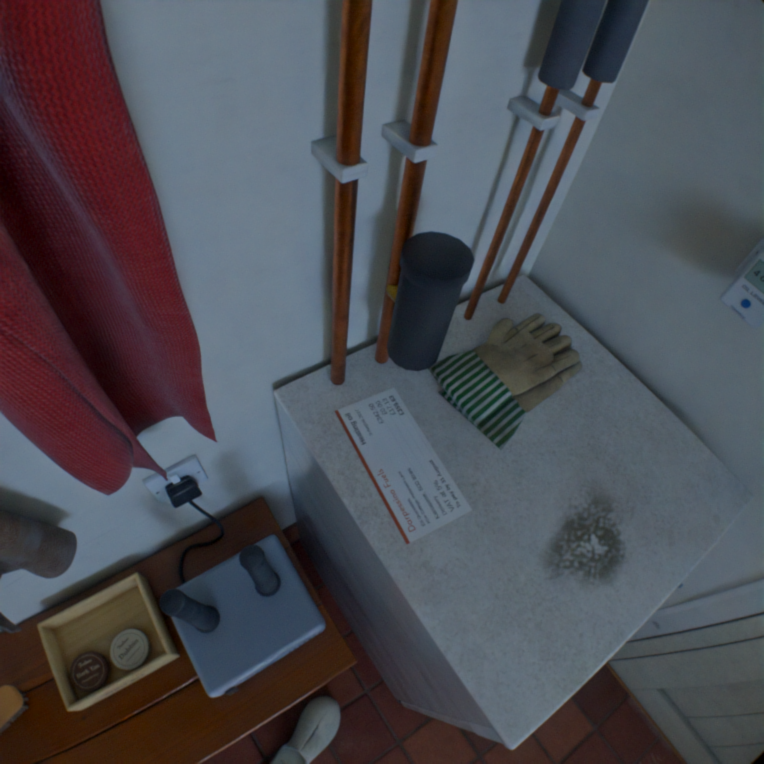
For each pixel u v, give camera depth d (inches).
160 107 12.57
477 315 31.28
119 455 15.17
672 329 27.56
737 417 26.04
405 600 21.10
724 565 30.75
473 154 21.84
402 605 22.48
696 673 36.79
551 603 21.13
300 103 15.00
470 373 27.22
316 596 34.32
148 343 15.95
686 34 19.40
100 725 27.73
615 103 24.27
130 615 31.84
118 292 13.86
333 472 23.94
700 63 19.59
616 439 26.65
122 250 11.08
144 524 30.92
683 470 25.83
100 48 7.34
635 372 31.31
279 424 31.23
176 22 11.09
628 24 17.03
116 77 7.96
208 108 13.41
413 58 16.00
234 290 19.76
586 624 20.66
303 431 25.12
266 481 37.25
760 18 15.96
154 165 13.79
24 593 28.34
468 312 30.37
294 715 44.07
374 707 45.17
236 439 29.46
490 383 26.99
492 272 32.24
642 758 43.27
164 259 11.94
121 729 27.80
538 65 19.59
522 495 24.16
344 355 24.80
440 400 27.09
